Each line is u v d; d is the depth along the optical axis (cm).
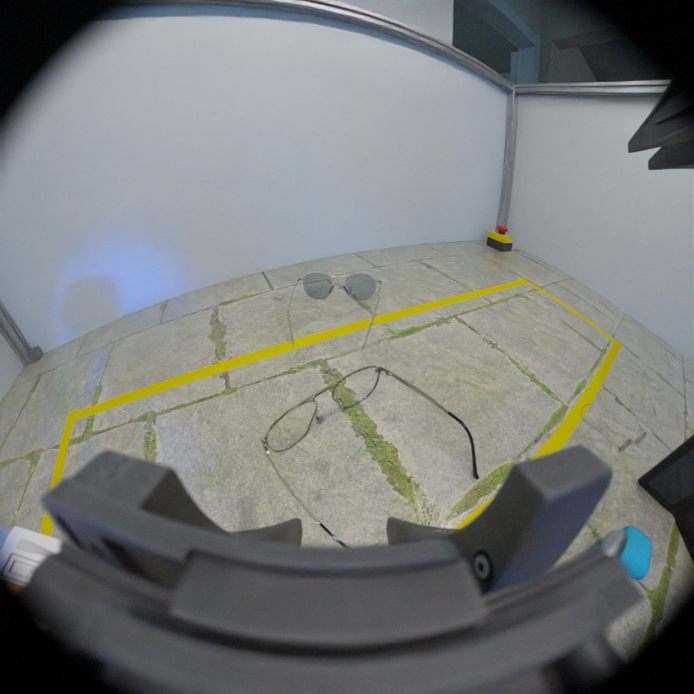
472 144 59.5
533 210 69.3
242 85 29.7
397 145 52.2
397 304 44.7
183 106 27.1
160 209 37.3
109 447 20.4
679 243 28.5
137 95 21.0
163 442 22.6
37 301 28.0
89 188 25.8
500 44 89.8
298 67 31.3
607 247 49.5
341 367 32.6
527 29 50.3
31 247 22.9
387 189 58.7
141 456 20.6
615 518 13.6
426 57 37.2
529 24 49.2
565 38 47.3
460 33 89.8
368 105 42.8
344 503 19.6
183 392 28.4
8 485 11.8
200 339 36.9
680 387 25.5
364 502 19.7
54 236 25.4
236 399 28.2
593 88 28.4
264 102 34.2
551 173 56.3
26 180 17.0
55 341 34.3
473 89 46.9
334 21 25.8
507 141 62.0
